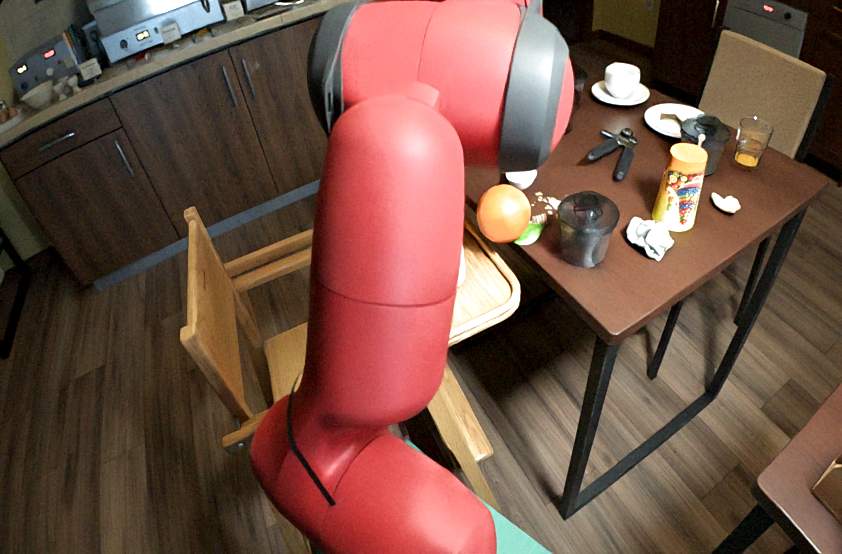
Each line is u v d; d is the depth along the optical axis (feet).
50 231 6.056
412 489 1.092
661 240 2.468
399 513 1.053
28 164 5.450
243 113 6.679
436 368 1.017
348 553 1.078
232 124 6.682
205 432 5.016
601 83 3.970
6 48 5.944
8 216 7.309
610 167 3.126
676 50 8.442
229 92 6.415
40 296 7.362
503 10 1.007
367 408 0.959
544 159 1.073
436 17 0.984
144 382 5.649
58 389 5.750
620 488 4.010
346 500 1.103
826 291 5.135
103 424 5.252
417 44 0.974
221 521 4.273
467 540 1.022
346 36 1.027
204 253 2.465
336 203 0.858
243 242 7.499
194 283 2.113
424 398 1.015
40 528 4.327
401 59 0.981
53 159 5.639
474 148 1.049
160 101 5.995
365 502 1.086
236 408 2.155
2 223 7.298
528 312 5.560
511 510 4.027
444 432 2.841
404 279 0.869
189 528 4.249
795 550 2.931
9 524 4.351
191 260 2.240
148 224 6.807
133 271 7.300
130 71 5.522
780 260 3.190
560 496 4.049
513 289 2.491
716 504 3.753
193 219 2.526
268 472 1.233
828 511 1.431
